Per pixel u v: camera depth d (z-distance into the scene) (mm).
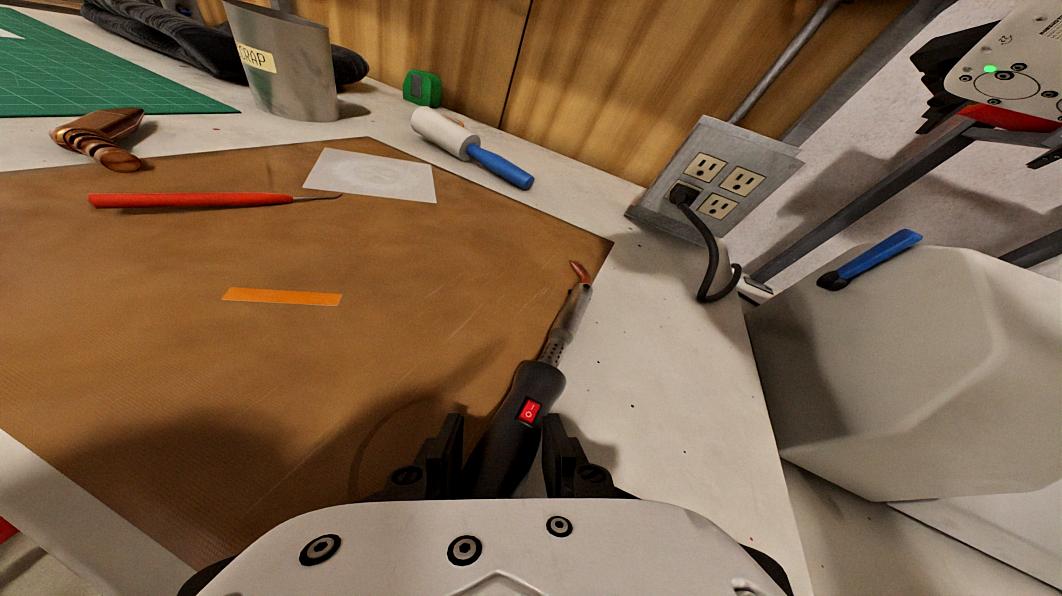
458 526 59
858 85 410
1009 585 268
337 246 235
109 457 112
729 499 165
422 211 310
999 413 205
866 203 486
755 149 321
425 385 167
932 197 504
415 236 273
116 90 325
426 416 154
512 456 123
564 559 52
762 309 452
